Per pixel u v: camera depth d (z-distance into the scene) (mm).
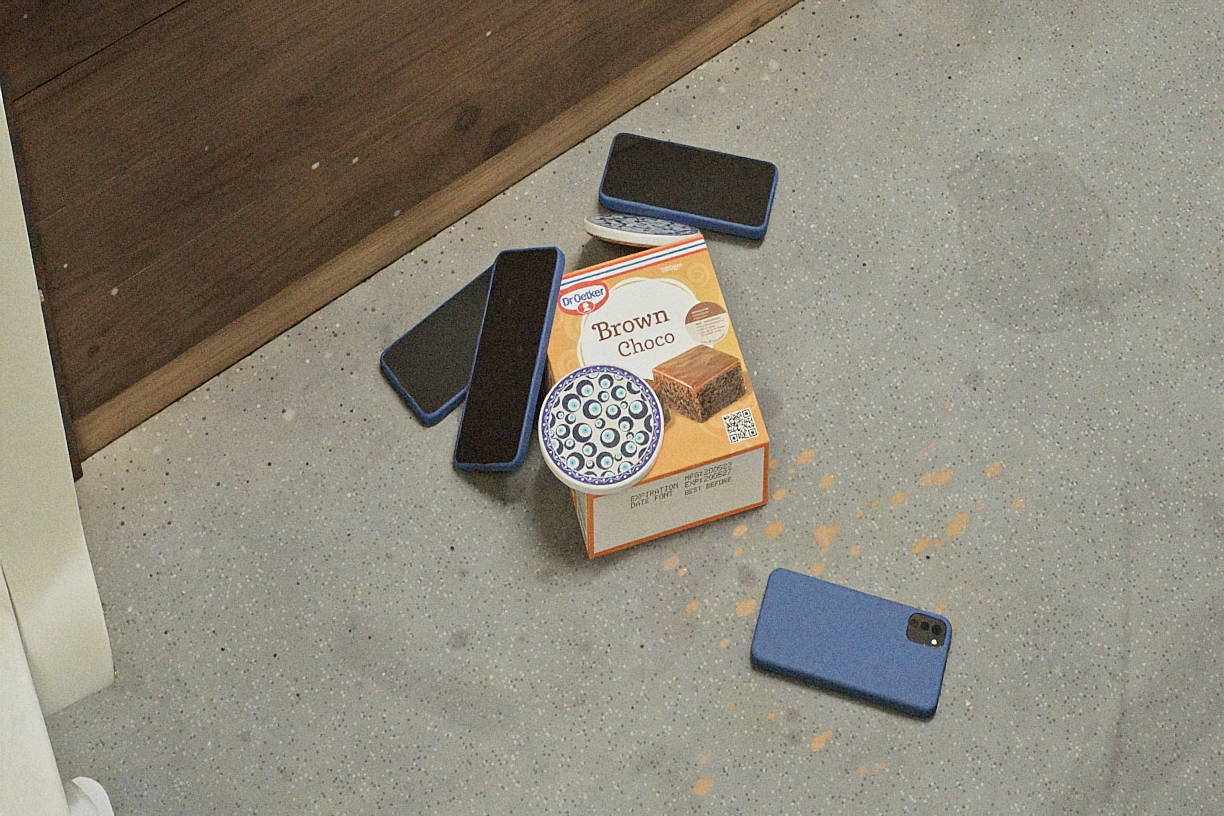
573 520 2264
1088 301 2373
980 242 2409
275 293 2338
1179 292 2376
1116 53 2523
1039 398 2320
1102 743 2145
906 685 2161
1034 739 2148
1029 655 2188
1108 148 2463
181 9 2118
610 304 2300
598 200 2442
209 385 2343
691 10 2475
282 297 2347
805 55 2529
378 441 2309
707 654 2194
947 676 2179
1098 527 2250
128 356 2271
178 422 2323
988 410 2314
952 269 2394
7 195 1490
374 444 2308
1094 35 2535
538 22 2364
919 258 2401
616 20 2422
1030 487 2272
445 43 2309
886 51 2530
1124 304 2371
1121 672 2178
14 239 1509
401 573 2239
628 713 2167
